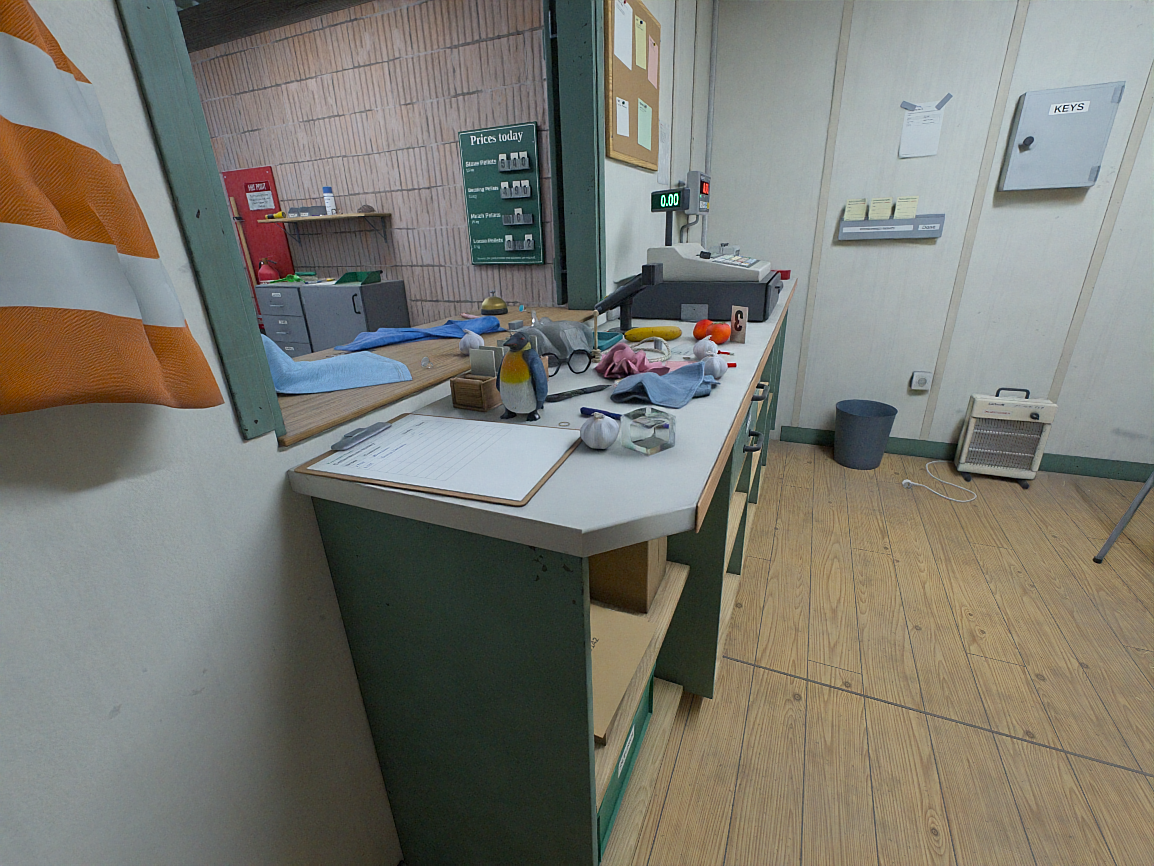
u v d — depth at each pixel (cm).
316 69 352.7
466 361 98.9
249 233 430.3
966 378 254.0
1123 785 113.6
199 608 57.5
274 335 399.7
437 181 345.1
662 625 101.1
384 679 77.2
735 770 120.3
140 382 42.6
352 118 354.6
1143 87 197.5
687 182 213.5
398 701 77.8
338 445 69.2
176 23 49.1
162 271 44.7
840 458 267.5
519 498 54.8
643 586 102.1
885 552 196.8
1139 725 126.7
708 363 94.6
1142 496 173.1
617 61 141.5
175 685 56.1
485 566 59.4
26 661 44.5
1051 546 196.2
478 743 73.0
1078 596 170.1
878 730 128.3
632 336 129.0
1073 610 164.2
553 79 143.1
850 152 241.5
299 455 66.9
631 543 51.9
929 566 187.8
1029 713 131.0
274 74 367.9
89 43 43.5
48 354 37.2
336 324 368.6
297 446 66.5
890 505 228.9
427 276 375.1
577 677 59.7
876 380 270.6
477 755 74.2
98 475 47.6
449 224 352.8
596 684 85.1
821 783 116.7
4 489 42.0
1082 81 203.5
